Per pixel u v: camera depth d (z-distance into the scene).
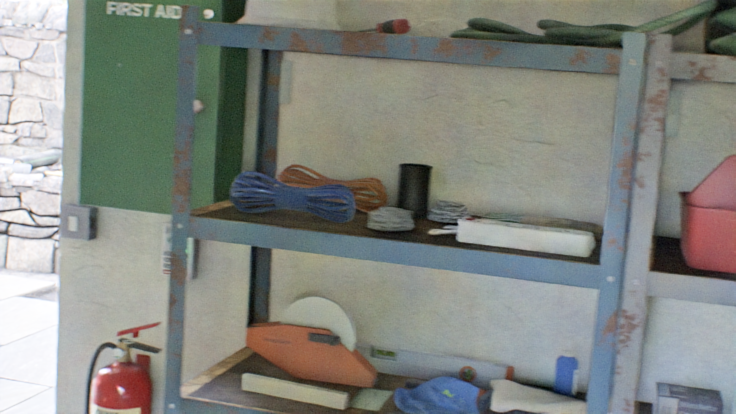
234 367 2.290
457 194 2.333
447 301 2.367
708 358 2.221
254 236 1.991
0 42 8.342
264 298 2.485
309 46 1.919
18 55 8.288
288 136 2.429
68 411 2.679
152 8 2.323
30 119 8.336
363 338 2.433
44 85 8.275
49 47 8.221
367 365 2.247
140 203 2.385
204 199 2.340
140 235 2.565
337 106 2.388
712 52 1.951
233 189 2.084
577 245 1.883
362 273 2.416
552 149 2.263
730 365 2.210
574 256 1.884
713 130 2.167
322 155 2.411
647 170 1.773
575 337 2.295
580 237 1.880
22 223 7.482
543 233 1.900
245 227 1.994
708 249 1.833
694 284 1.776
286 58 2.409
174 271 2.044
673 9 2.163
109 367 2.485
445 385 2.125
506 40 1.903
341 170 2.402
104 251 2.598
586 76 2.226
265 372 2.270
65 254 2.630
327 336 2.215
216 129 2.313
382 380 2.274
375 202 2.388
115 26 2.353
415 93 2.334
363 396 2.155
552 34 1.894
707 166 2.178
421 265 1.906
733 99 2.150
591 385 1.841
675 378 2.245
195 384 2.156
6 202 7.400
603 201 2.246
